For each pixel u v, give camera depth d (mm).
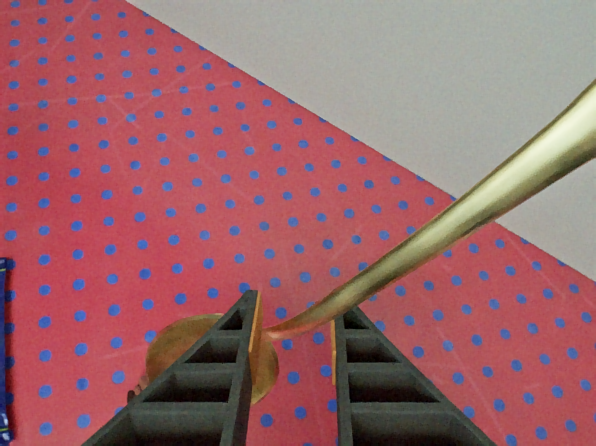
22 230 481
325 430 434
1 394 409
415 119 482
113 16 601
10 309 450
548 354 481
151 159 526
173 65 579
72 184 506
